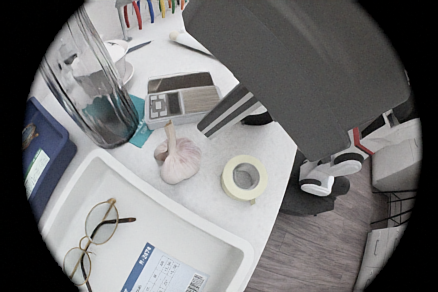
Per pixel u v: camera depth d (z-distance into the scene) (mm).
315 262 913
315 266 898
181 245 155
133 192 172
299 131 71
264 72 59
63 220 122
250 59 58
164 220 165
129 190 173
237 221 180
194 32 57
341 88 52
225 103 92
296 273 871
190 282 137
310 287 819
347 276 852
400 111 310
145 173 189
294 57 52
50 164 131
